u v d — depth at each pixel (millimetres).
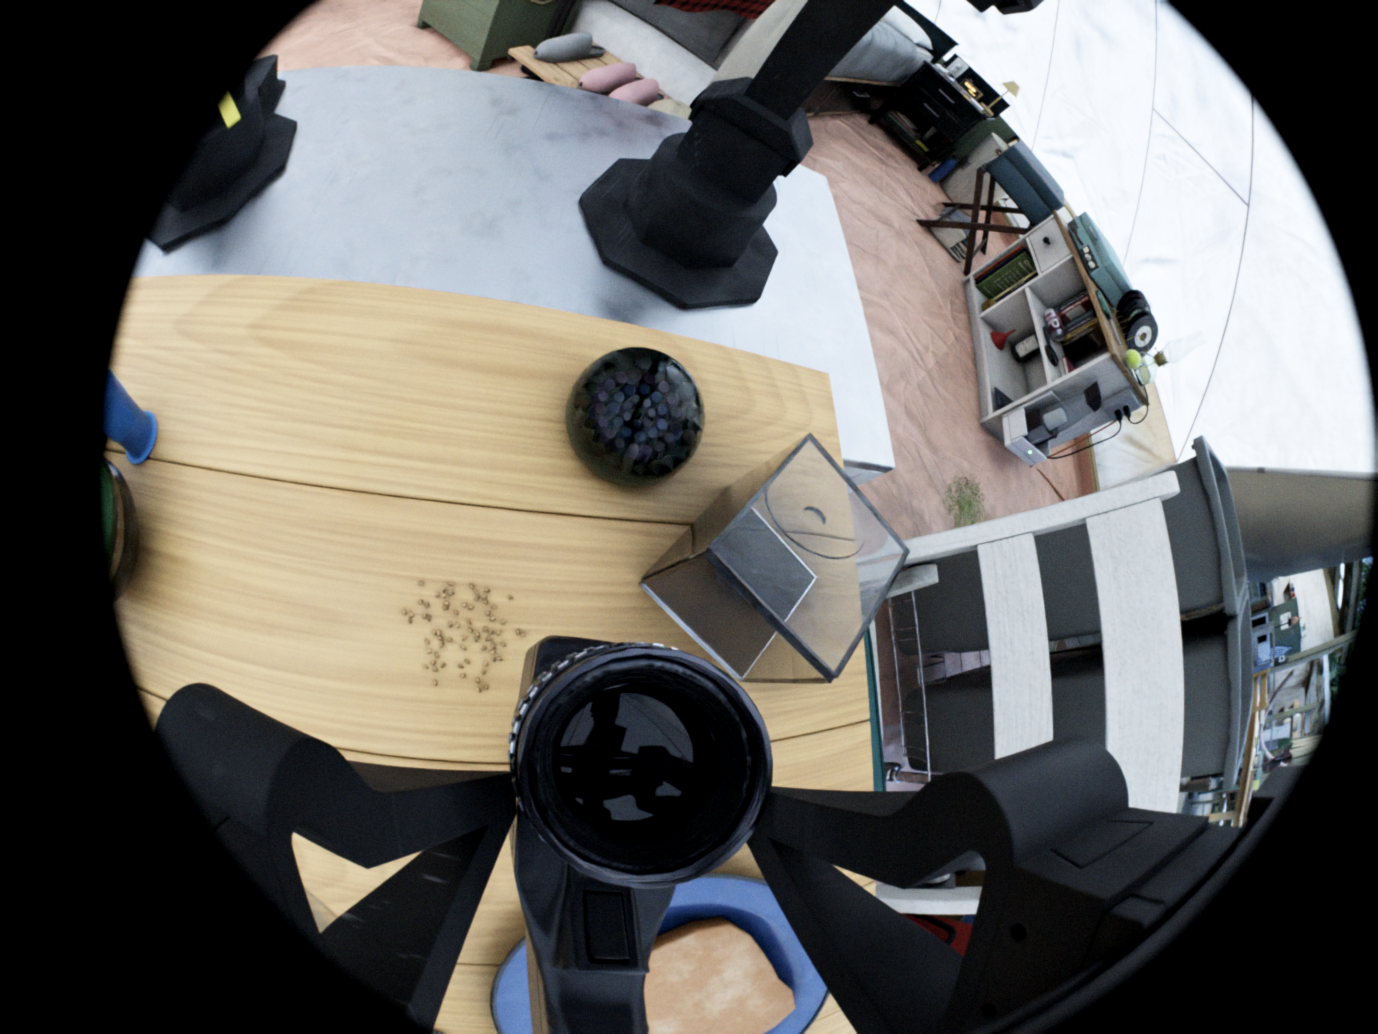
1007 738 369
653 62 1272
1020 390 1938
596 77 1069
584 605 229
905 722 1003
